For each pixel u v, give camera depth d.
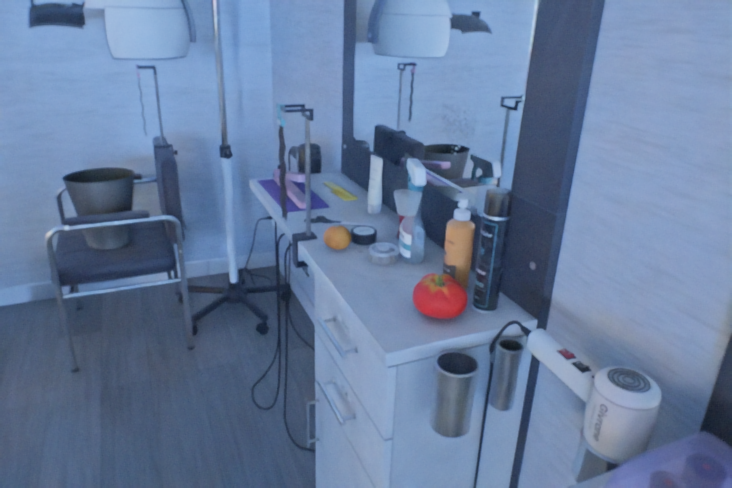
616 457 0.782
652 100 0.838
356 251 1.380
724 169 0.750
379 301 1.152
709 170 0.770
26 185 2.611
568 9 0.931
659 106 0.829
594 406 0.787
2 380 2.222
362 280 1.237
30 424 2.001
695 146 0.784
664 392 0.885
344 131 1.946
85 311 2.725
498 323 1.087
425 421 1.084
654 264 0.872
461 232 1.146
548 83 0.996
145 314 2.717
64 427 1.993
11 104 2.470
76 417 2.042
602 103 0.926
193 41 2.223
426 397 1.061
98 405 2.105
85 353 2.407
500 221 1.046
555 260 1.063
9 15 2.351
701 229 0.792
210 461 1.868
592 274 0.995
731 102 0.730
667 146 0.825
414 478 1.133
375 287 1.208
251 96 2.869
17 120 2.501
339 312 1.213
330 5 1.993
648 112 0.847
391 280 1.241
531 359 1.143
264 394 2.194
